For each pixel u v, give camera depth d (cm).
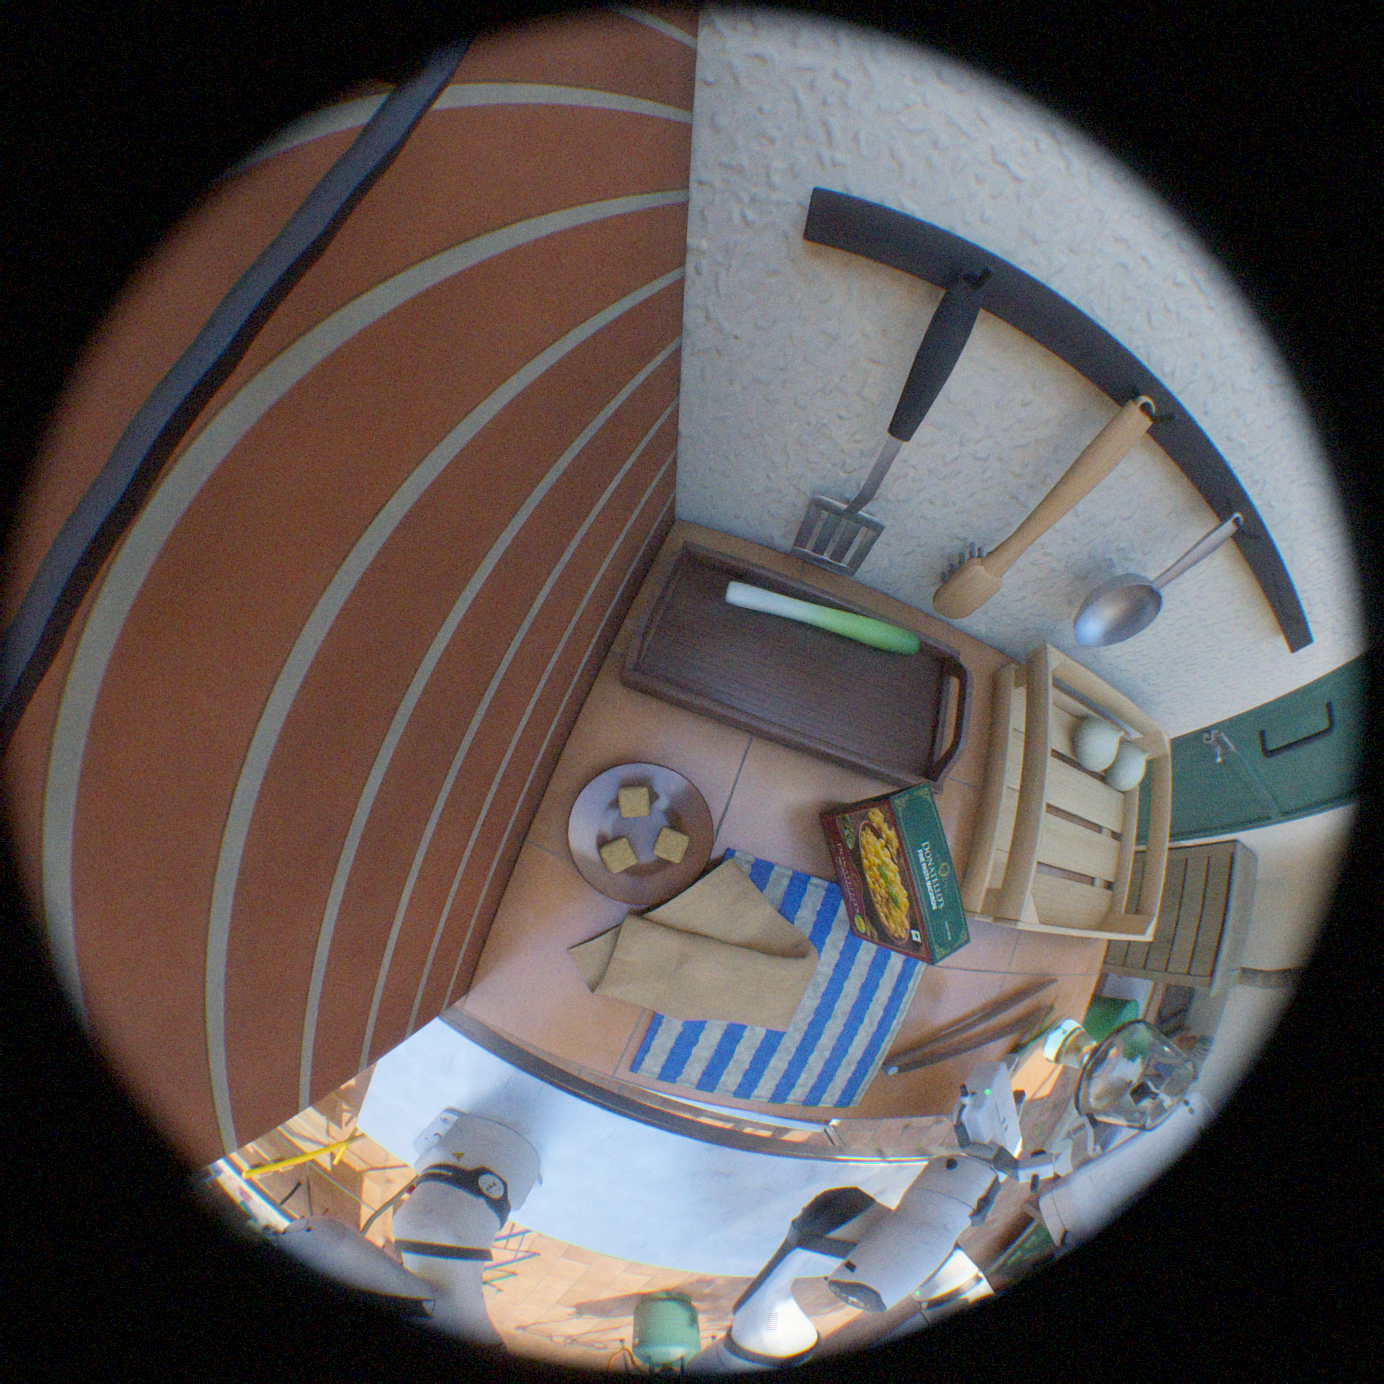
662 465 34.7
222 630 5.8
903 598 45.6
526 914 32.6
